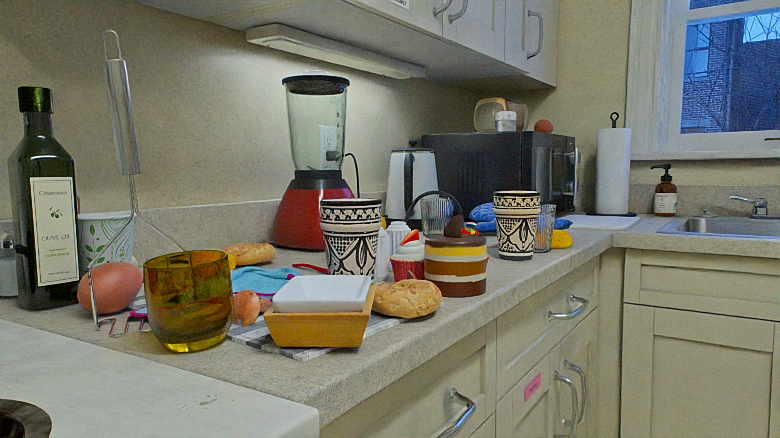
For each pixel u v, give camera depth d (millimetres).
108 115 941
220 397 422
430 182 1475
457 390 732
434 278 739
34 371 484
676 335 1372
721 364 1334
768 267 1260
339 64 1457
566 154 1821
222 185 1149
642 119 1908
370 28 1151
